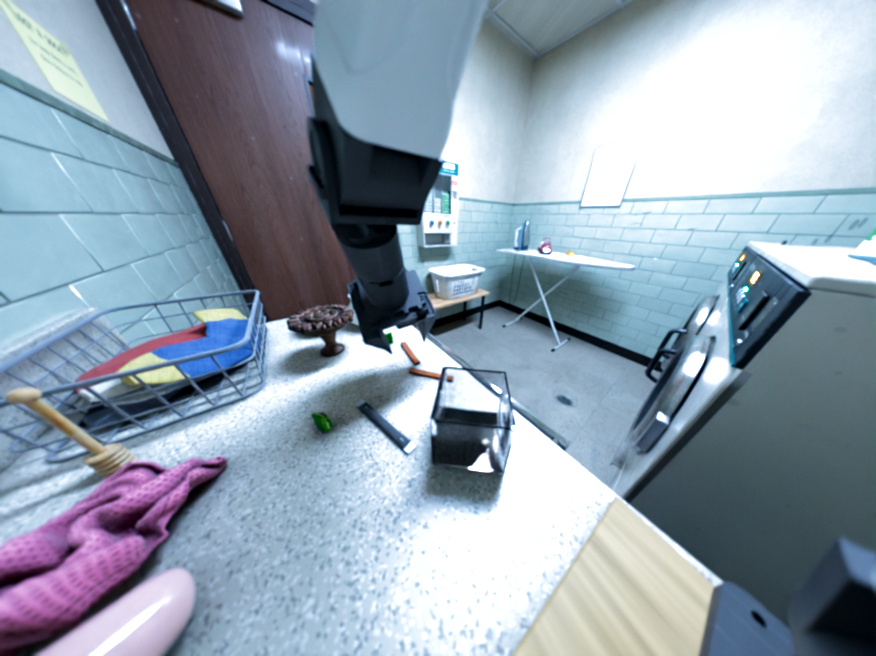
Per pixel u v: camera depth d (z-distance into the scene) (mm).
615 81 1496
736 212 1247
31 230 301
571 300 2164
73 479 196
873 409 271
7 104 325
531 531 173
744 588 423
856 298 260
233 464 212
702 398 418
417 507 185
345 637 127
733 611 124
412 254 1825
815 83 985
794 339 302
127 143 605
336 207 146
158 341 320
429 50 86
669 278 1548
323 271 1451
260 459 217
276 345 406
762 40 1054
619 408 1387
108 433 233
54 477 197
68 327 277
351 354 387
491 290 2757
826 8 927
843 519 310
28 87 364
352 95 93
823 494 318
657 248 1555
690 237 1414
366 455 224
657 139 1415
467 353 1907
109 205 459
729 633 117
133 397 248
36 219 312
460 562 156
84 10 626
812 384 300
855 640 54
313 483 199
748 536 397
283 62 1007
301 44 1020
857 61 908
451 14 79
